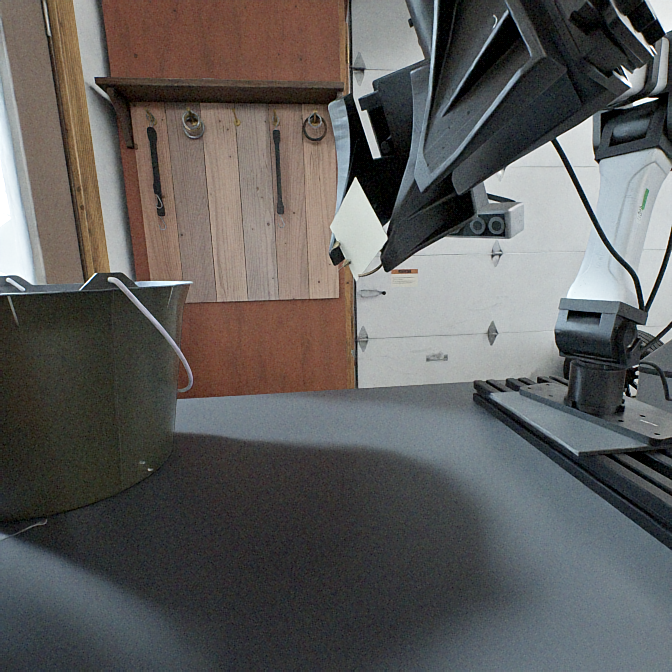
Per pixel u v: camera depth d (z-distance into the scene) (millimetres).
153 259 1406
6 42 861
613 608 275
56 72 1038
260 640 258
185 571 319
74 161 1087
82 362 369
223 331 1494
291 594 294
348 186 288
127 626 271
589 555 325
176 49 1300
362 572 313
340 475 460
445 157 183
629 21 140
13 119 894
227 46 1313
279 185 1374
